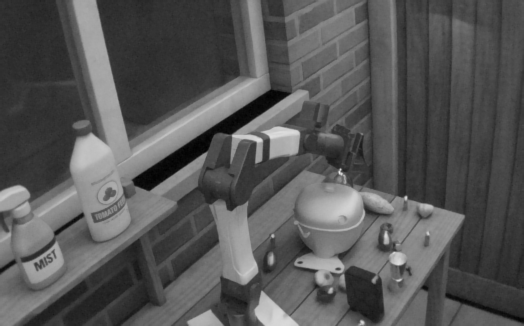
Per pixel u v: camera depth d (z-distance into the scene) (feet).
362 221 4.773
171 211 3.893
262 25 5.535
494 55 6.043
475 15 5.968
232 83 5.635
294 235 5.197
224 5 5.740
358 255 4.852
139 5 8.042
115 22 8.566
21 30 8.253
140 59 8.607
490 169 6.751
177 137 4.941
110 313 4.367
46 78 8.846
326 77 6.217
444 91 6.653
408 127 7.189
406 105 7.090
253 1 5.340
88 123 3.314
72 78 9.266
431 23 6.319
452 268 7.801
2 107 8.302
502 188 6.747
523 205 6.662
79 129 3.275
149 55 8.430
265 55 5.685
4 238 3.737
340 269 4.726
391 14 6.470
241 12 5.388
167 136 4.839
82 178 3.353
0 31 7.958
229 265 3.916
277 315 4.307
